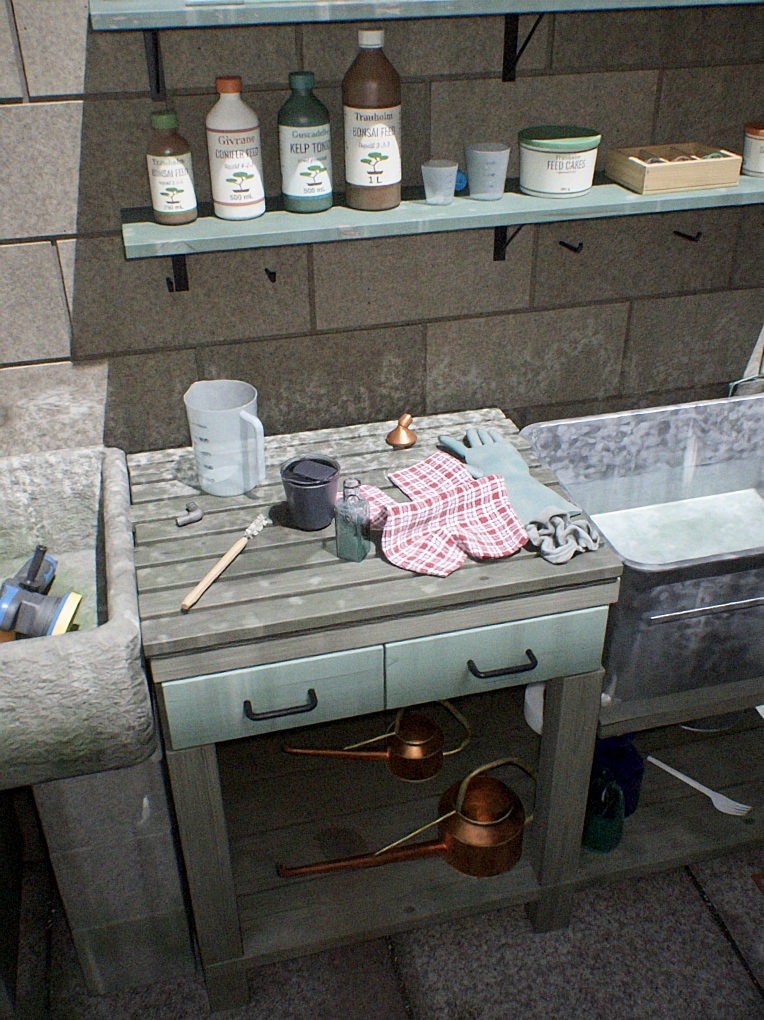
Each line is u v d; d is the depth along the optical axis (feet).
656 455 6.415
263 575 4.678
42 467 5.461
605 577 4.691
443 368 6.034
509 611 4.676
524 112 5.354
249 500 5.189
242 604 4.490
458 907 5.776
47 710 4.265
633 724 5.324
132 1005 5.775
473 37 5.098
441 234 5.594
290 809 6.389
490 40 5.126
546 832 5.646
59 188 4.966
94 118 4.843
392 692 4.745
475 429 5.825
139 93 4.857
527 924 6.196
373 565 4.689
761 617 5.271
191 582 4.600
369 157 4.826
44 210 5.001
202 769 4.724
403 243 5.566
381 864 6.062
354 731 6.965
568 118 5.431
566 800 5.527
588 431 6.196
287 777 6.617
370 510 5.038
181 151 4.641
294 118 4.709
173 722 4.502
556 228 5.752
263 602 4.457
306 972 5.938
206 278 5.385
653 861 6.030
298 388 5.859
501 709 7.135
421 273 5.684
